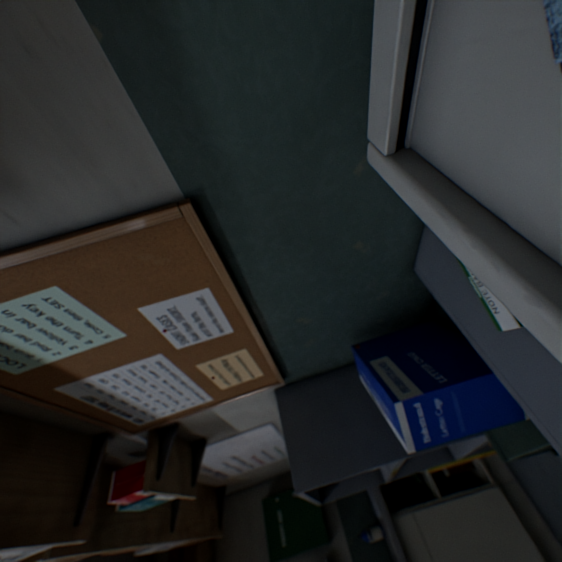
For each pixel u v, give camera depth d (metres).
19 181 0.415
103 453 1.093
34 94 0.354
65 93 0.358
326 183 0.533
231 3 0.336
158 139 0.414
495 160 0.223
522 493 1.919
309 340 0.960
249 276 0.664
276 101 0.416
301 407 1.123
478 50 0.213
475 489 1.928
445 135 0.266
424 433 0.677
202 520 1.954
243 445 1.644
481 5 0.203
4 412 0.814
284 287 0.724
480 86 0.218
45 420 0.900
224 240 0.571
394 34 0.251
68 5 0.312
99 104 0.372
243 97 0.402
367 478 1.539
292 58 0.385
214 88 0.387
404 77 0.271
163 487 1.099
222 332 0.775
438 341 0.853
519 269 0.206
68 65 0.342
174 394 0.965
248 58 0.374
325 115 0.446
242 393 1.103
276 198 0.530
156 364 0.808
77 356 0.698
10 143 0.382
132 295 0.599
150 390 0.904
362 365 0.890
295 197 0.538
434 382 0.689
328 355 1.081
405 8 0.236
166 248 0.534
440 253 0.651
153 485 1.047
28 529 0.798
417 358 0.801
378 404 0.836
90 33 0.328
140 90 0.371
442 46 0.243
